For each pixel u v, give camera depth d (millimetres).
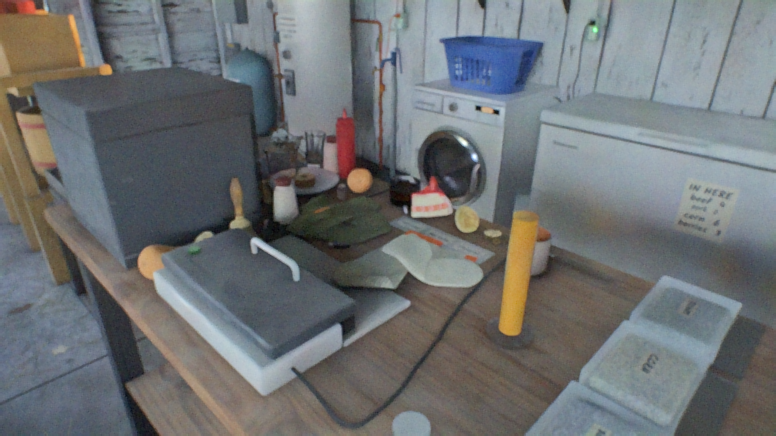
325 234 1125
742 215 1752
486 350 785
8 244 2785
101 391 1802
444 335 818
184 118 978
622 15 2399
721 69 2211
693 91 2288
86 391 1801
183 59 4933
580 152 2104
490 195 2564
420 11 3241
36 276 2490
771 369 750
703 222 1848
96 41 4260
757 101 2131
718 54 2176
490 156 2486
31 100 4120
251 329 710
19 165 2170
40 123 2256
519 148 2562
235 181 1022
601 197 2101
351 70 3609
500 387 714
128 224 965
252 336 703
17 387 1817
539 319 858
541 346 794
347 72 3516
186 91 996
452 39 2682
